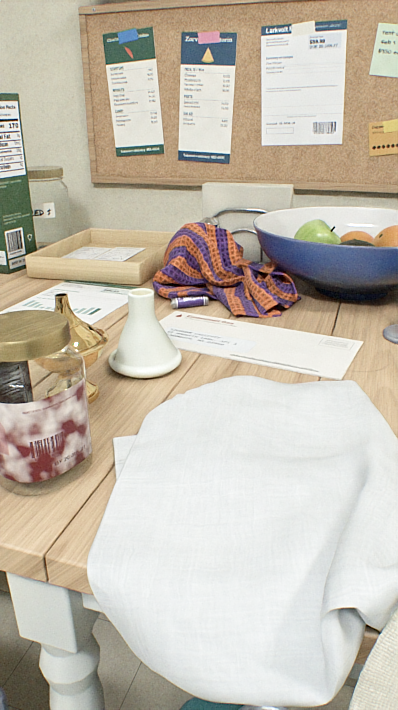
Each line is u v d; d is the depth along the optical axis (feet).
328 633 0.808
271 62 3.063
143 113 3.391
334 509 1.096
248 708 1.384
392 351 1.986
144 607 1.000
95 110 3.480
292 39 2.986
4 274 2.977
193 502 1.200
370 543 0.896
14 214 2.925
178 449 1.353
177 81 3.261
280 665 0.890
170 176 3.498
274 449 1.353
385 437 1.328
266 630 0.922
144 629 1.000
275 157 3.260
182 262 2.535
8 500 1.248
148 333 1.777
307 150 3.190
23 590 1.390
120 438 1.467
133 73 3.315
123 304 2.483
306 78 3.040
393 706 0.876
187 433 1.413
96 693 1.622
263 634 0.921
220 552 1.070
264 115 3.183
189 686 0.953
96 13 3.238
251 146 3.277
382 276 2.197
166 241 3.388
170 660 0.969
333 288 2.400
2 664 3.543
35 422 1.178
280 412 1.505
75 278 2.818
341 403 1.540
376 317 2.306
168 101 3.322
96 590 1.050
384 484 1.063
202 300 2.431
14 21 3.453
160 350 1.792
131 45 3.255
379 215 2.901
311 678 0.866
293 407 1.533
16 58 3.543
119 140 3.503
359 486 1.139
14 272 3.002
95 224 3.831
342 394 1.582
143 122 3.412
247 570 1.004
